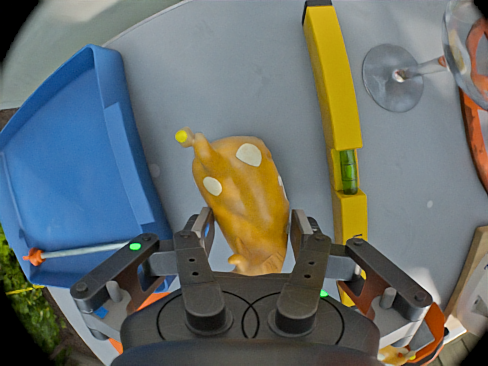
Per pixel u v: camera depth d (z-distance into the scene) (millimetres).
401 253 205
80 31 290
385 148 186
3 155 233
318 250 110
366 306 94
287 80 184
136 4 302
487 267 164
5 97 298
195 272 84
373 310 78
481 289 159
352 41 170
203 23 179
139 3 303
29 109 186
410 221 197
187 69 189
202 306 64
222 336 62
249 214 148
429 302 66
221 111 194
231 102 192
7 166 238
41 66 308
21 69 262
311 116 188
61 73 164
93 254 240
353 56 173
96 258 241
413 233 199
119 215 222
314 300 68
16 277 1065
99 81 154
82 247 234
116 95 175
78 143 211
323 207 203
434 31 155
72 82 195
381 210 198
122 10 300
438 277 207
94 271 81
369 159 190
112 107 156
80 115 204
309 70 180
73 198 227
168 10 179
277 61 181
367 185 195
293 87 185
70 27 259
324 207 203
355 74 177
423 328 189
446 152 179
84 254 243
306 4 132
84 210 228
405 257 205
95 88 196
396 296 76
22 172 234
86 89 198
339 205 164
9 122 175
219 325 64
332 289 220
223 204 148
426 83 169
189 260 92
